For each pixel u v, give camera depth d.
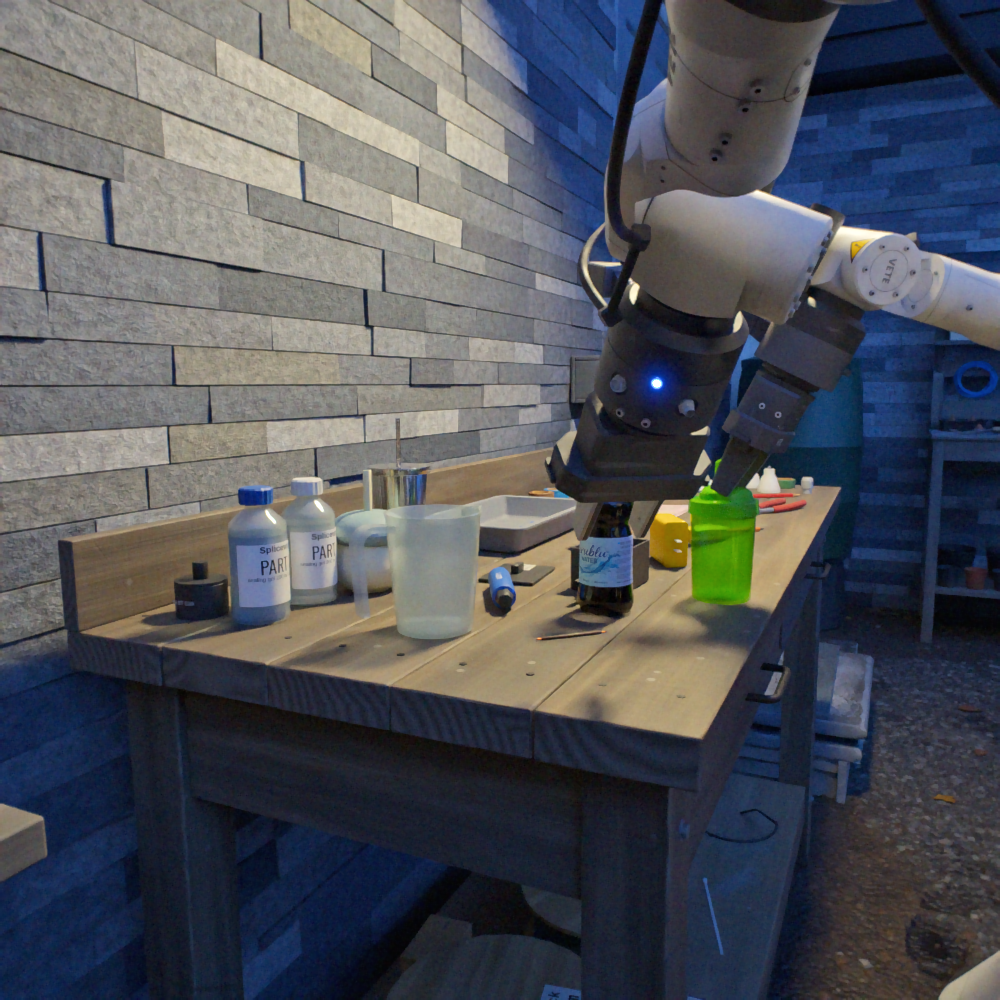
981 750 2.540
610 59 2.385
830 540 3.707
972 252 3.832
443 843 0.716
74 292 0.879
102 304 0.909
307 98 1.198
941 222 3.864
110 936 0.967
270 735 0.785
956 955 1.638
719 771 0.830
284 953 1.250
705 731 0.569
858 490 3.779
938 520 3.526
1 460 0.818
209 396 1.060
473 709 0.629
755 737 2.311
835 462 3.631
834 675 2.510
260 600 0.819
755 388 0.842
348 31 1.281
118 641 0.785
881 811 2.190
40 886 0.882
